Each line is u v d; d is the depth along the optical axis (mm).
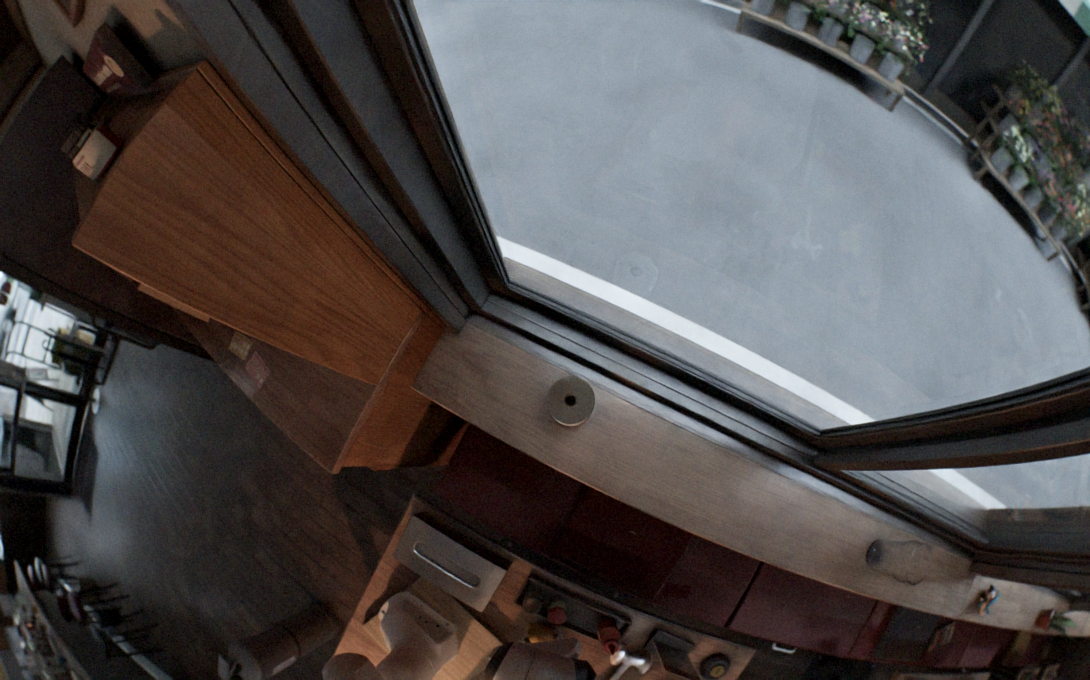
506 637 730
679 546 961
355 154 301
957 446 251
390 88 262
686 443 631
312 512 1500
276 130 206
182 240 241
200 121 200
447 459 1376
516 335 707
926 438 317
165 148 180
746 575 953
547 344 688
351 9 176
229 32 122
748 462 611
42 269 339
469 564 729
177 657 1163
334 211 425
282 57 175
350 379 727
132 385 1798
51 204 309
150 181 181
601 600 747
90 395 1827
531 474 1100
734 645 676
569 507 1065
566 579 773
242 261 325
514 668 450
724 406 615
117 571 1341
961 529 432
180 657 1167
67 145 117
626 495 614
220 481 1559
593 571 962
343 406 712
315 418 708
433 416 1069
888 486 495
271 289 383
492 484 1098
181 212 228
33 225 269
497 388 682
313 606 1311
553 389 615
